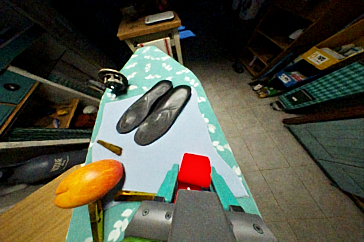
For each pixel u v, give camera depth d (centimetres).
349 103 75.8
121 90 26.1
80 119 107.8
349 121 54.2
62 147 111.3
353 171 58.2
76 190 11.0
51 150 102.3
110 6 253.2
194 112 21.4
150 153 18.6
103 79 24.4
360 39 63.1
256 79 127.3
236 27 135.9
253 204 13.4
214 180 10.0
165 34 61.1
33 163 69.2
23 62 74.3
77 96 104.5
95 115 128.8
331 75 59.8
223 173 15.4
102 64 145.5
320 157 71.7
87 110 126.2
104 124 23.3
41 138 70.7
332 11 56.7
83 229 14.7
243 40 136.5
